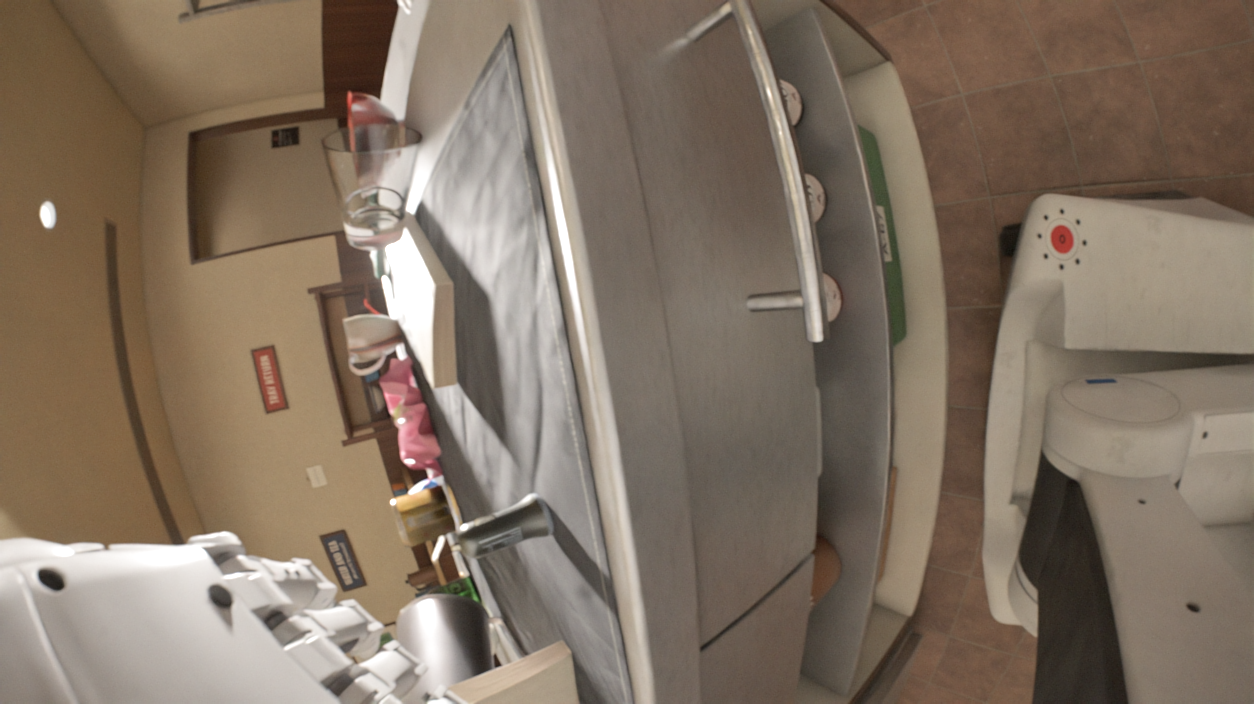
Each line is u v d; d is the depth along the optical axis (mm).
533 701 256
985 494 361
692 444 188
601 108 148
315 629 72
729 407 201
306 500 2396
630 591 165
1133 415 104
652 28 174
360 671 73
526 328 195
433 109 274
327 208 3509
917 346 575
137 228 1709
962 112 460
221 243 3004
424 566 2802
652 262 161
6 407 501
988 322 526
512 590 395
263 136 3106
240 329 2178
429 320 320
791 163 162
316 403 2444
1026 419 318
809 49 387
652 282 161
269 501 2266
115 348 1399
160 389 1886
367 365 2613
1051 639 99
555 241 155
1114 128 194
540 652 267
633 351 157
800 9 368
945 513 637
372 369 701
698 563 196
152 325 1848
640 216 158
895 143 518
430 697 85
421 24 272
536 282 174
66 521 718
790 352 229
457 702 90
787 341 227
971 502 581
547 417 196
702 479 193
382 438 2667
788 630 256
